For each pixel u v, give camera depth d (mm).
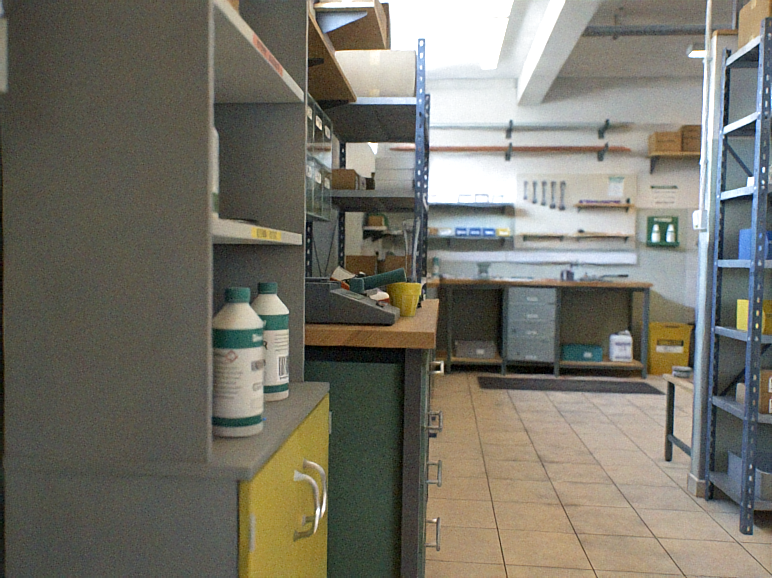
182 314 889
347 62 2888
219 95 1414
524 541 2439
